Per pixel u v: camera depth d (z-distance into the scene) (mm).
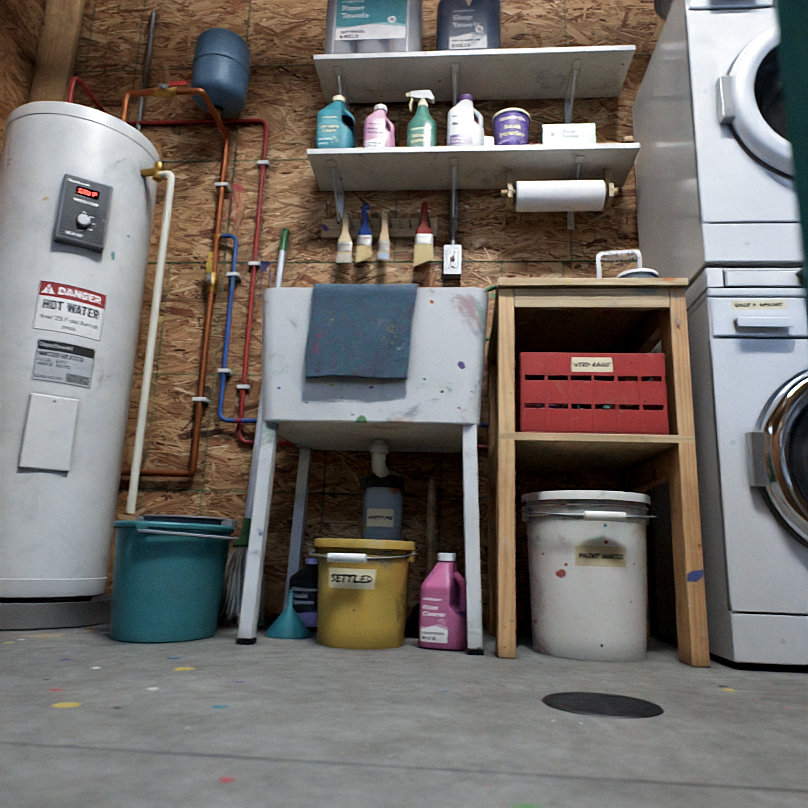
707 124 1668
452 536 2107
